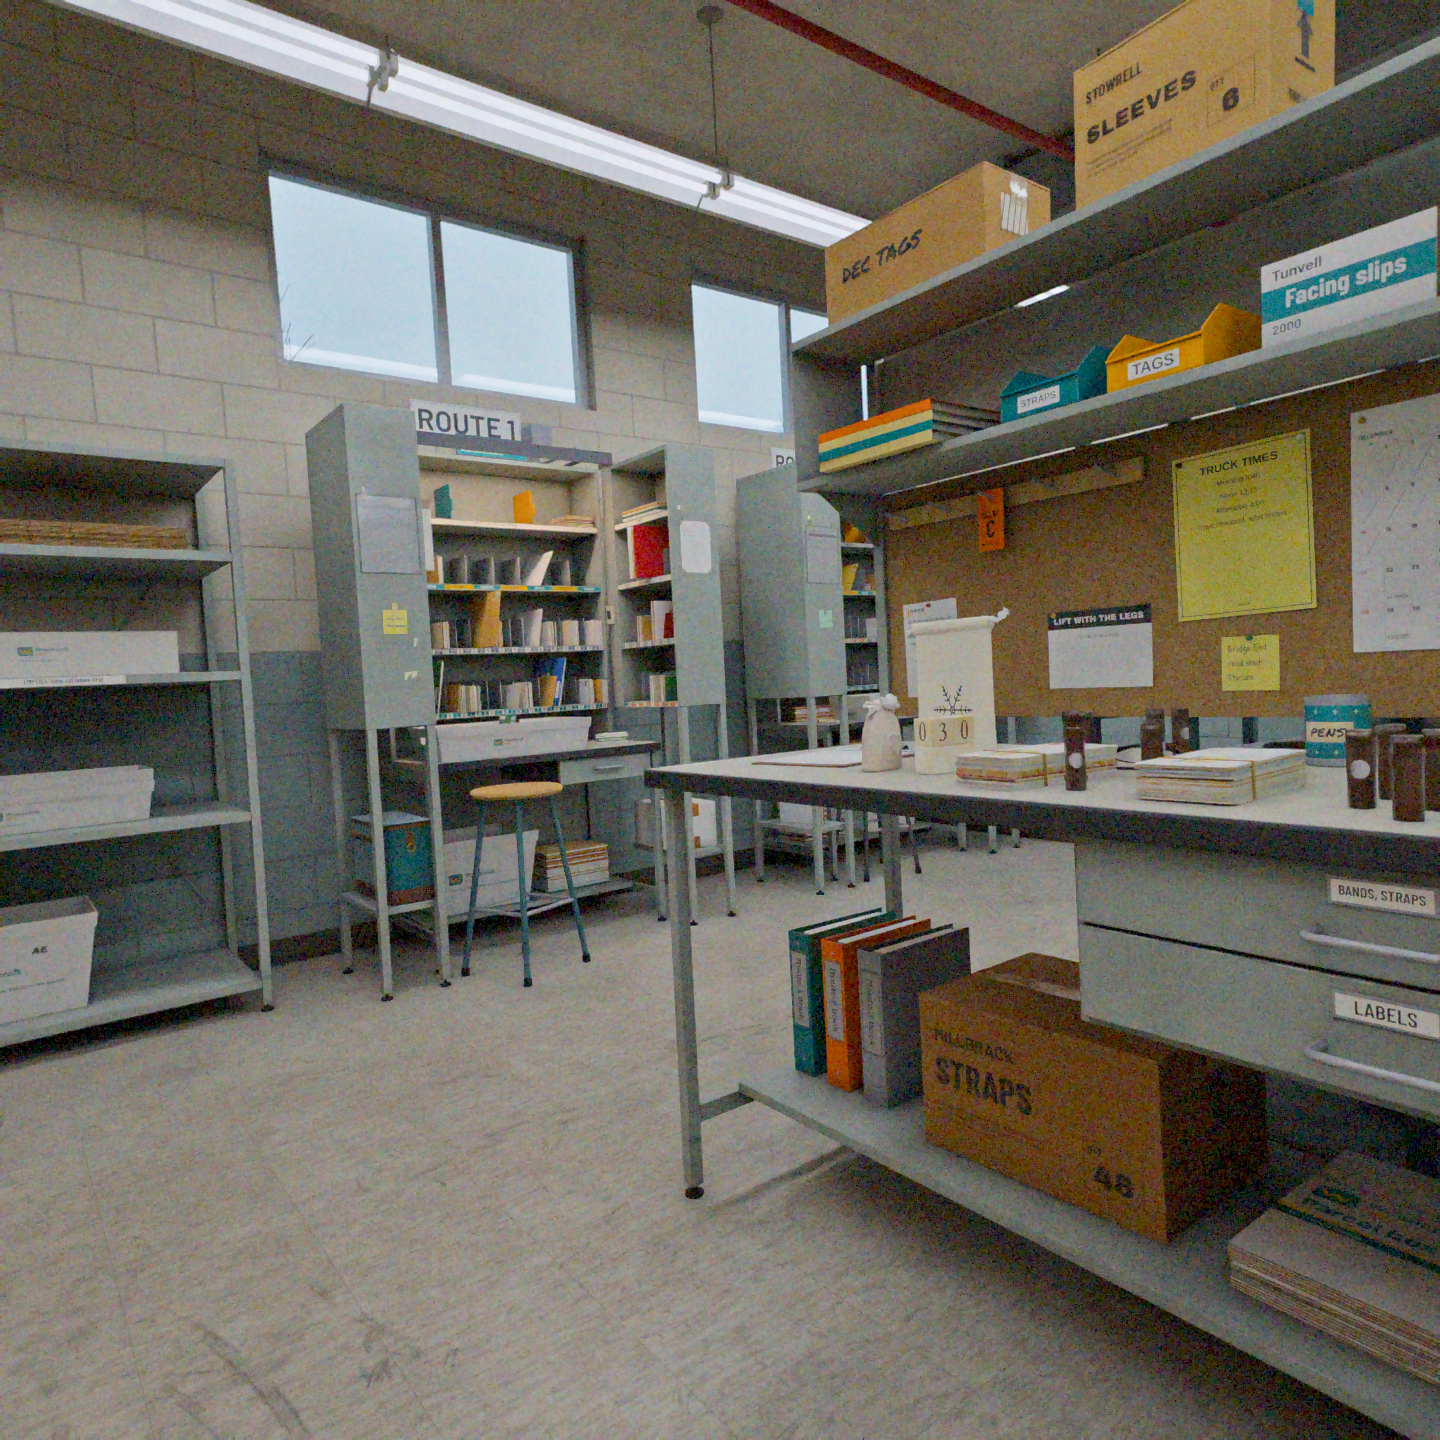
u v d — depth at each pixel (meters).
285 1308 1.670
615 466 4.247
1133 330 1.760
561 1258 1.759
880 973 1.824
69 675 2.998
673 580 3.955
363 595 3.209
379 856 3.243
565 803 4.497
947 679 1.800
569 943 3.848
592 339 4.597
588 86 3.953
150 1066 2.807
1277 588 1.588
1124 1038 1.457
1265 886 1.014
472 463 4.031
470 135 3.163
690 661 4.004
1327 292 1.338
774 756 2.042
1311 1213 1.347
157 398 3.531
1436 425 1.413
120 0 2.566
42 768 3.331
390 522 3.261
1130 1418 1.341
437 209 4.215
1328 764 1.405
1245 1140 1.542
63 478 3.215
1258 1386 1.391
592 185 4.596
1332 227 1.507
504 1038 2.854
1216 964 1.060
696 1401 1.404
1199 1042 1.081
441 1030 2.951
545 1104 2.395
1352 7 3.534
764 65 3.877
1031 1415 1.352
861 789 1.432
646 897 4.583
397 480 3.276
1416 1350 1.128
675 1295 1.638
